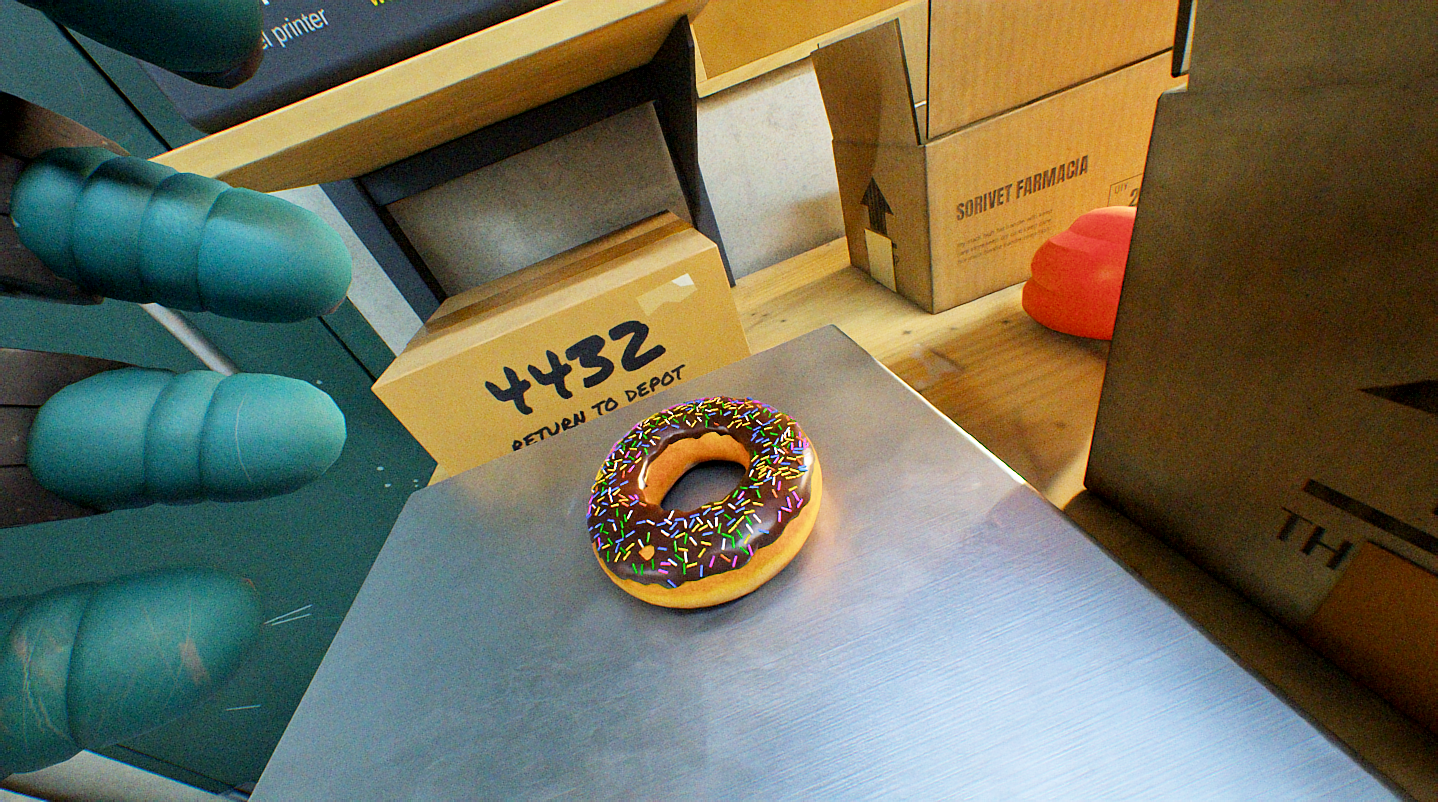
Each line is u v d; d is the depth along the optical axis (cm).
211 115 21.2
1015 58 27.5
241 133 20.5
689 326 33.7
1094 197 33.4
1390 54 8.6
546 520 23.4
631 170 50.3
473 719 15.9
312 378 53.7
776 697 13.5
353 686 18.7
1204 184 12.2
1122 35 27.9
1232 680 10.7
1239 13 10.2
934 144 29.6
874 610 14.6
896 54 27.7
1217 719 10.3
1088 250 25.3
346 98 20.7
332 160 28.2
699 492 21.5
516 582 20.5
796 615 15.3
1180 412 15.2
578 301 30.8
